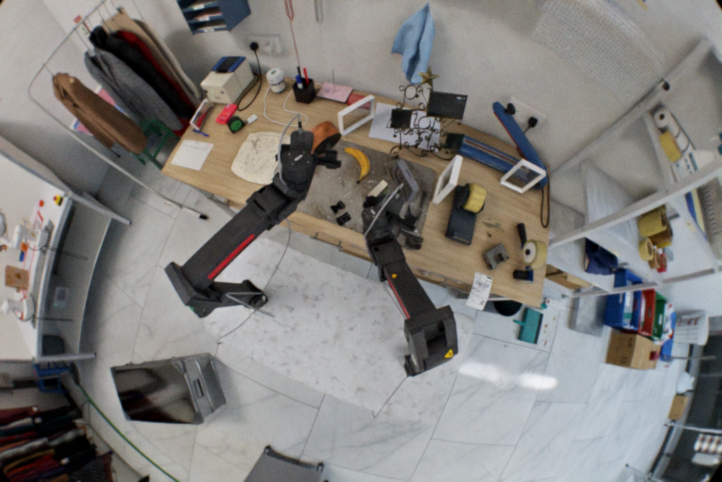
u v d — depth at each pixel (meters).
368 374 0.728
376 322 0.774
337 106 0.985
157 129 1.797
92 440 0.937
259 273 0.807
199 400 1.046
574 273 1.040
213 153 0.919
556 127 0.758
